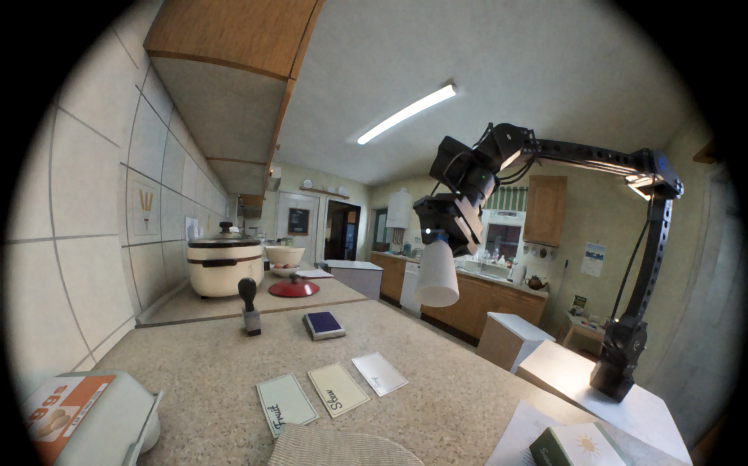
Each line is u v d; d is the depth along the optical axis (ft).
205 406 0.363
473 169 0.724
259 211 6.899
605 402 0.571
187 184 1.158
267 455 0.305
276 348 0.754
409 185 10.341
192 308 0.911
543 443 0.290
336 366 0.709
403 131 5.418
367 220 14.169
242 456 0.277
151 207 0.652
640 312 0.491
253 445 0.317
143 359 0.389
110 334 0.330
